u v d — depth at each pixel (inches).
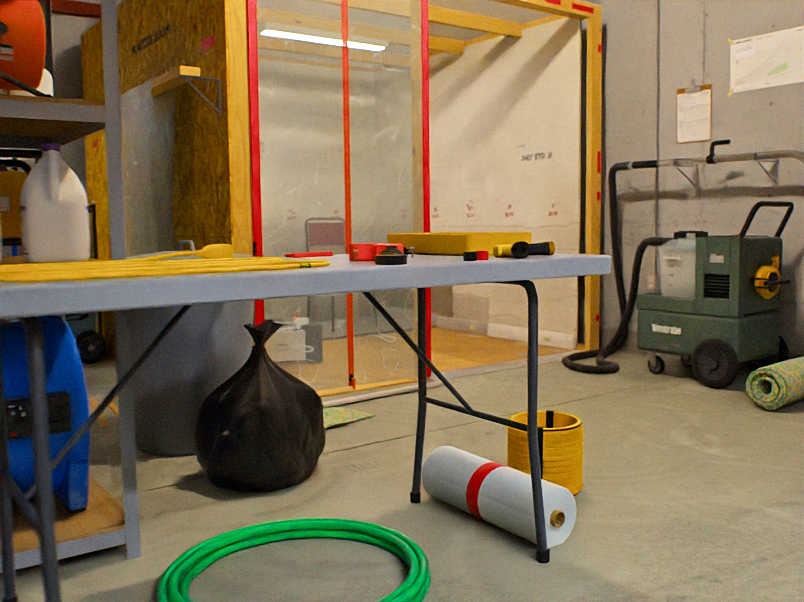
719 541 77.70
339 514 86.72
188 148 146.48
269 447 93.17
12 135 91.69
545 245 71.88
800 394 131.47
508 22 197.31
